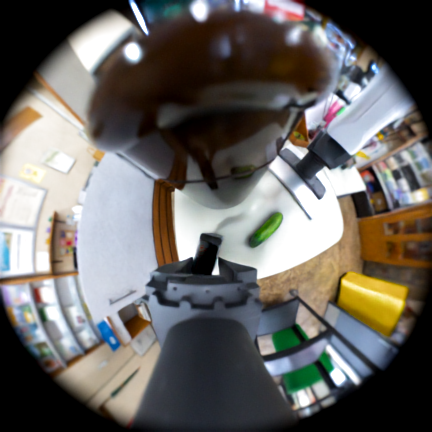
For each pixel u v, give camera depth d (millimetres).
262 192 186
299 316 409
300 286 574
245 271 61
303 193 154
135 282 293
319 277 510
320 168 99
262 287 705
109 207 266
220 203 127
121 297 162
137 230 445
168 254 678
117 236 291
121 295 179
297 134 177
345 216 519
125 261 293
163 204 787
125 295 185
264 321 432
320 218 138
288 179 169
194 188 74
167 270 55
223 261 102
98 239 181
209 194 88
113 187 291
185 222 205
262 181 192
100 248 180
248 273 60
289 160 168
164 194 828
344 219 521
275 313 436
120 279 219
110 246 235
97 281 110
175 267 66
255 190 190
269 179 189
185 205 214
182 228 203
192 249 189
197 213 204
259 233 147
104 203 236
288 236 154
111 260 216
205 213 200
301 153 174
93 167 537
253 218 179
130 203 419
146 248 481
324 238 123
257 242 144
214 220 194
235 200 126
